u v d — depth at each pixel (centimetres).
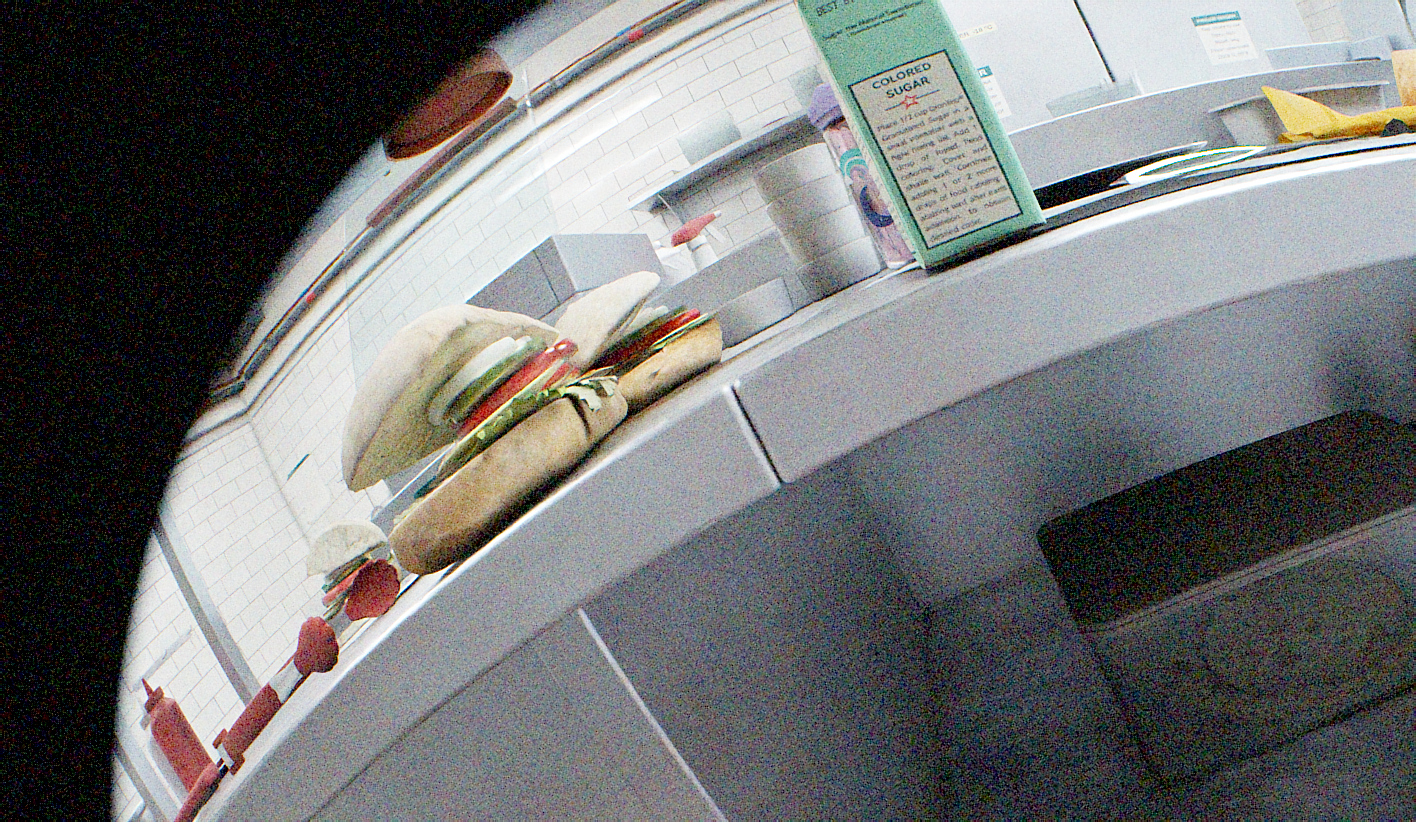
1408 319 88.7
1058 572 60.5
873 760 55.5
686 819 30.9
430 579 27.2
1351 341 89.9
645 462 20.6
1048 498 96.4
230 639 73.0
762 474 21.7
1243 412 93.8
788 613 49.1
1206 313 86.0
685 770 29.8
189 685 185.2
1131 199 24.9
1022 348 21.1
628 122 216.6
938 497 93.9
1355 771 57.2
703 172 231.0
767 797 36.3
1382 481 54.9
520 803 31.2
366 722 22.4
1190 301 20.9
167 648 172.4
